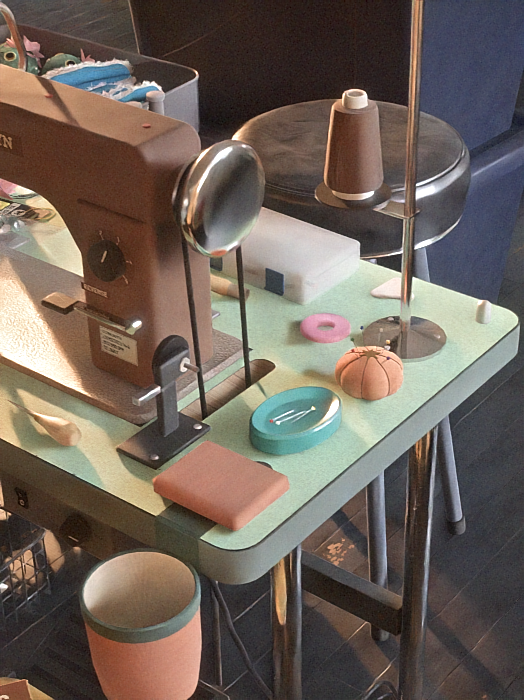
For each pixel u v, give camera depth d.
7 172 1.433
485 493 2.495
